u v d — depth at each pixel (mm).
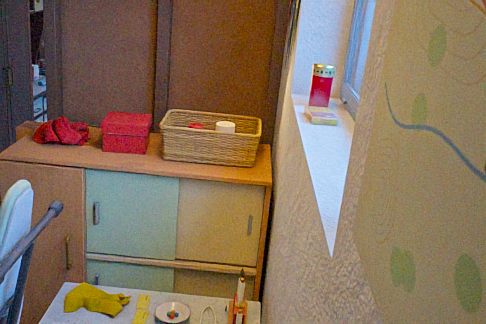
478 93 298
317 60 1595
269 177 1818
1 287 1233
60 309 1638
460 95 323
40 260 1908
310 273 866
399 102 451
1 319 1257
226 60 2297
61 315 1611
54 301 1672
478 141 292
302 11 1548
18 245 1188
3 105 3291
